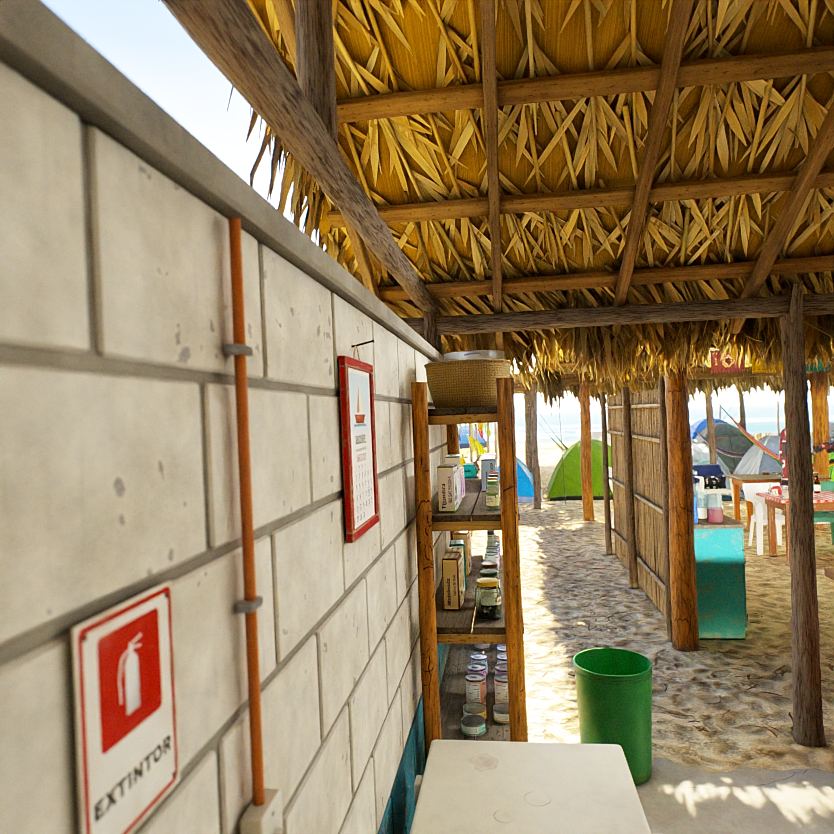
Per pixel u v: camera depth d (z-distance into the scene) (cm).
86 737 52.2
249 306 91.2
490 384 237.8
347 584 138.9
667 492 512.8
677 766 337.6
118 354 60.0
